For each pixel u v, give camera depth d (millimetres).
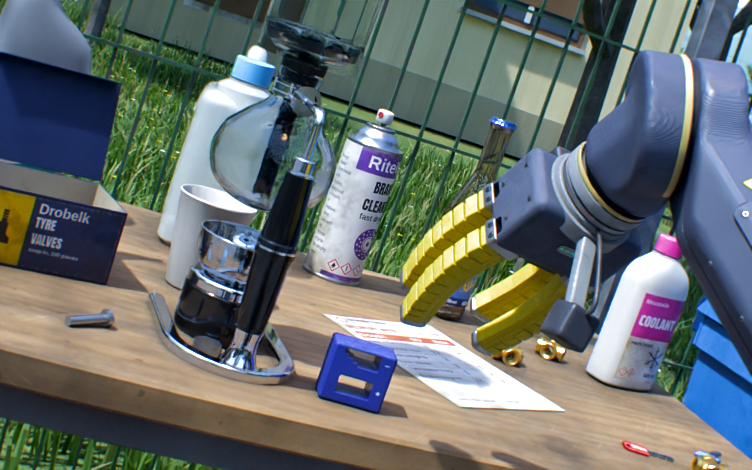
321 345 1128
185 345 964
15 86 1093
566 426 1135
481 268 830
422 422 1009
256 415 911
